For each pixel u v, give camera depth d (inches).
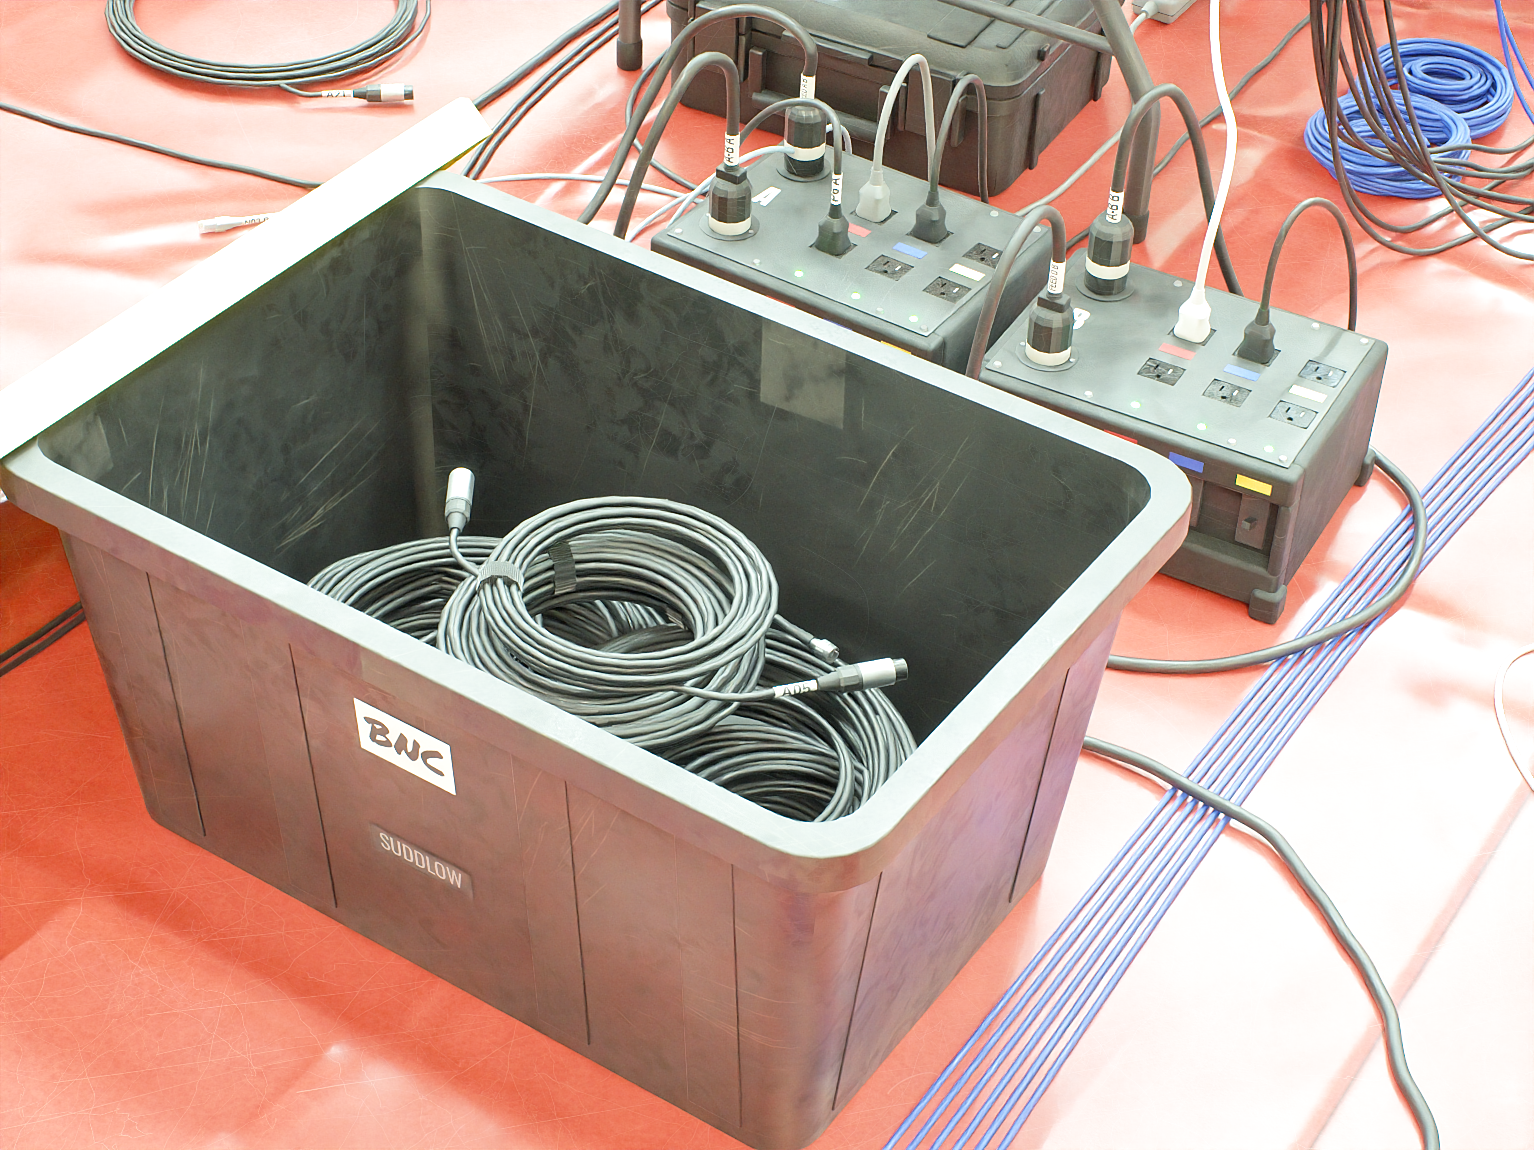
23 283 109.94
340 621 73.33
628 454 90.30
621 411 89.64
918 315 99.73
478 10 127.93
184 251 112.05
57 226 113.11
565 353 89.88
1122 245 99.70
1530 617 97.54
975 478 83.00
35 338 107.15
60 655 93.38
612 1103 79.67
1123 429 95.46
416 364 92.74
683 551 84.40
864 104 116.94
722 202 102.43
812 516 87.15
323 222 86.84
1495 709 93.81
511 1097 79.71
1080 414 96.00
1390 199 118.21
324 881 83.07
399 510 94.69
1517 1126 80.18
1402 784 90.87
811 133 105.27
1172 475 79.38
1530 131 122.92
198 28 125.78
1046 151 120.22
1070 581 82.73
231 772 82.51
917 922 77.19
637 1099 79.82
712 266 102.16
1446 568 99.45
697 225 103.72
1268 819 89.41
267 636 76.70
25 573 96.54
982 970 84.04
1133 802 89.79
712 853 68.96
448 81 122.97
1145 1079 81.03
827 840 67.80
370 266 89.49
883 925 74.30
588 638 91.01
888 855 68.61
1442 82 122.80
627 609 88.07
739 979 73.50
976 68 113.38
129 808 88.01
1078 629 74.23
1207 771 91.02
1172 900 86.36
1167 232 115.64
